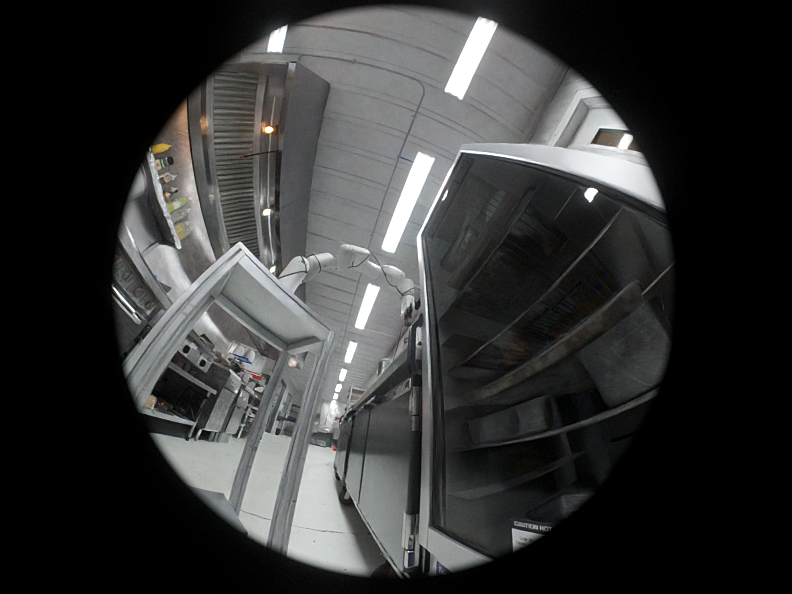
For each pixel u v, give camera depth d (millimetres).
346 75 1048
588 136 674
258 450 1846
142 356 146
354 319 3558
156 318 628
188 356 944
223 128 1022
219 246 1806
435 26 684
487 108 1156
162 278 1055
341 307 3336
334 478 1634
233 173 1443
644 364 105
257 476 910
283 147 1049
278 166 1144
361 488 642
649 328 109
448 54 855
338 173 1746
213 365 1497
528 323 709
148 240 744
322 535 436
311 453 3472
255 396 2534
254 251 2331
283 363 710
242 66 603
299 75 719
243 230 2016
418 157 1517
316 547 337
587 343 192
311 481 1285
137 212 577
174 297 1256
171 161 631
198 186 1177
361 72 1033
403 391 617
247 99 975
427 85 1101
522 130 1236
